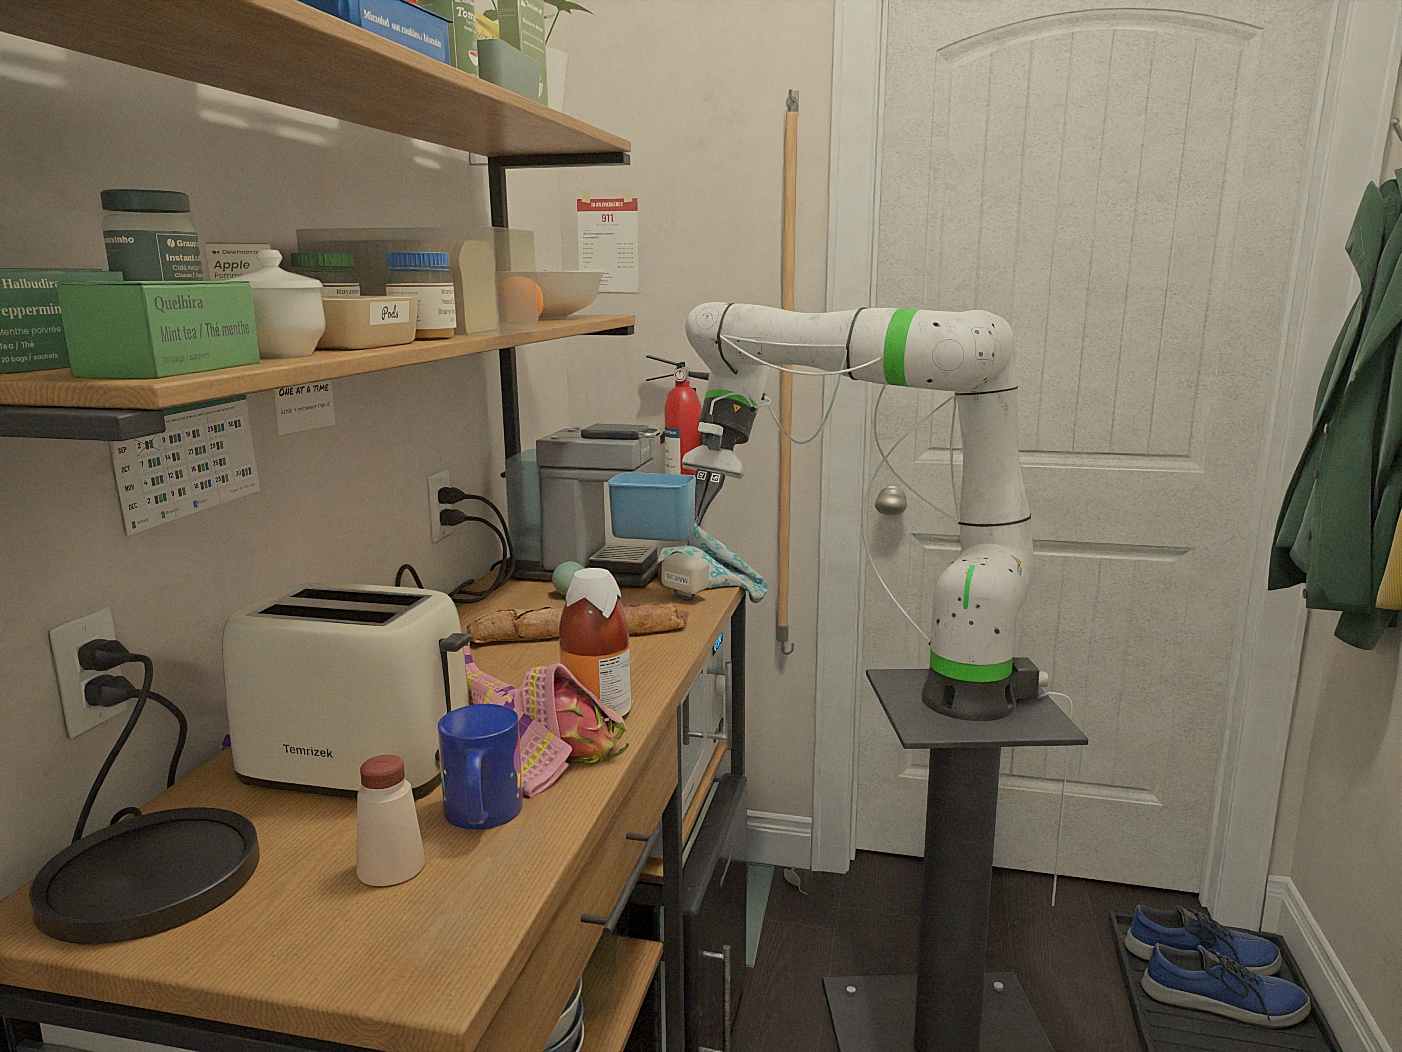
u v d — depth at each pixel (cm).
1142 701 226.0
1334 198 184.6
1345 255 186.4
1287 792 214.9
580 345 226.6
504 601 168.2
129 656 99.4
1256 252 198.0
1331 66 184.0
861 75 197.7
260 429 125.4
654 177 213.3
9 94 90.3
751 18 201.0
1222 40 191.3
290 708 103.3
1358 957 185.4
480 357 184.9
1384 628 173.7
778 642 233.6
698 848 167.0
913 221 211.2
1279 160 193.3
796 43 200.2
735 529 229.0
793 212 205.4
